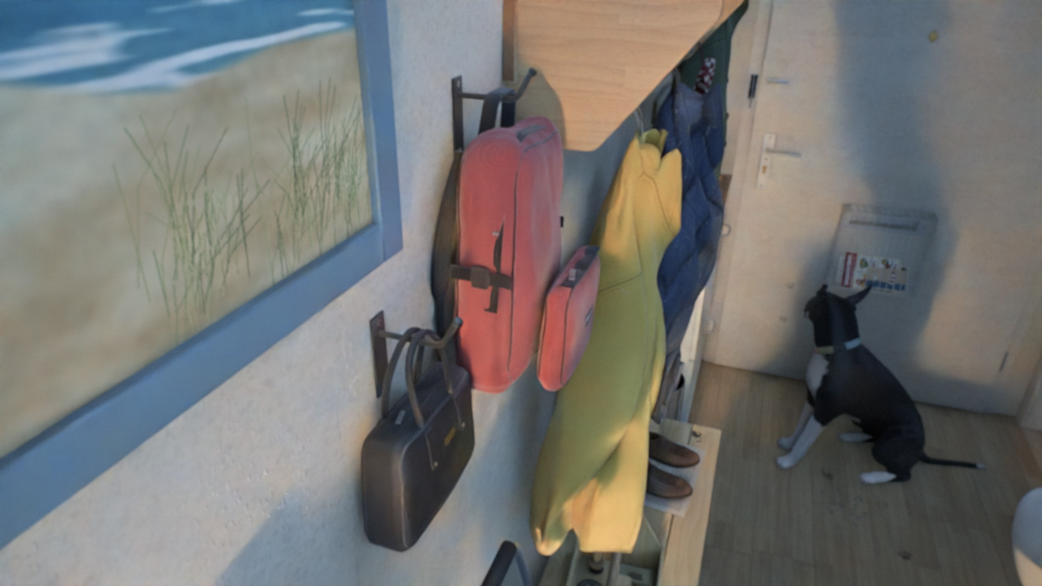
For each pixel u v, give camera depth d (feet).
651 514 5.913
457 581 3.541
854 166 8.910
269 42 1.533
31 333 1.119
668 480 6.103
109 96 1.183
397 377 2.501
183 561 1.600
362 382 2.262
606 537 3.977
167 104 1.300
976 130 8.258
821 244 9.469
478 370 2.639
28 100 1.055
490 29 2.791
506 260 2.447
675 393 7.414
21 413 1.125
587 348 3.516
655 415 5.456
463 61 2.598
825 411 8.185
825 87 8.654
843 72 8.513
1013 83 7.935
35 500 1.139
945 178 8.588
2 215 1.046
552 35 2.868
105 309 1.244
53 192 1.116
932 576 7.135
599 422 3.601
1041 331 9.034
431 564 3.143
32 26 1.043
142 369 1.341
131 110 1.228
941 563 7.287
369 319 2.238
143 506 1.457
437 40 2.372
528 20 2.878
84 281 1.195
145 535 1.476
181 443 1.532
